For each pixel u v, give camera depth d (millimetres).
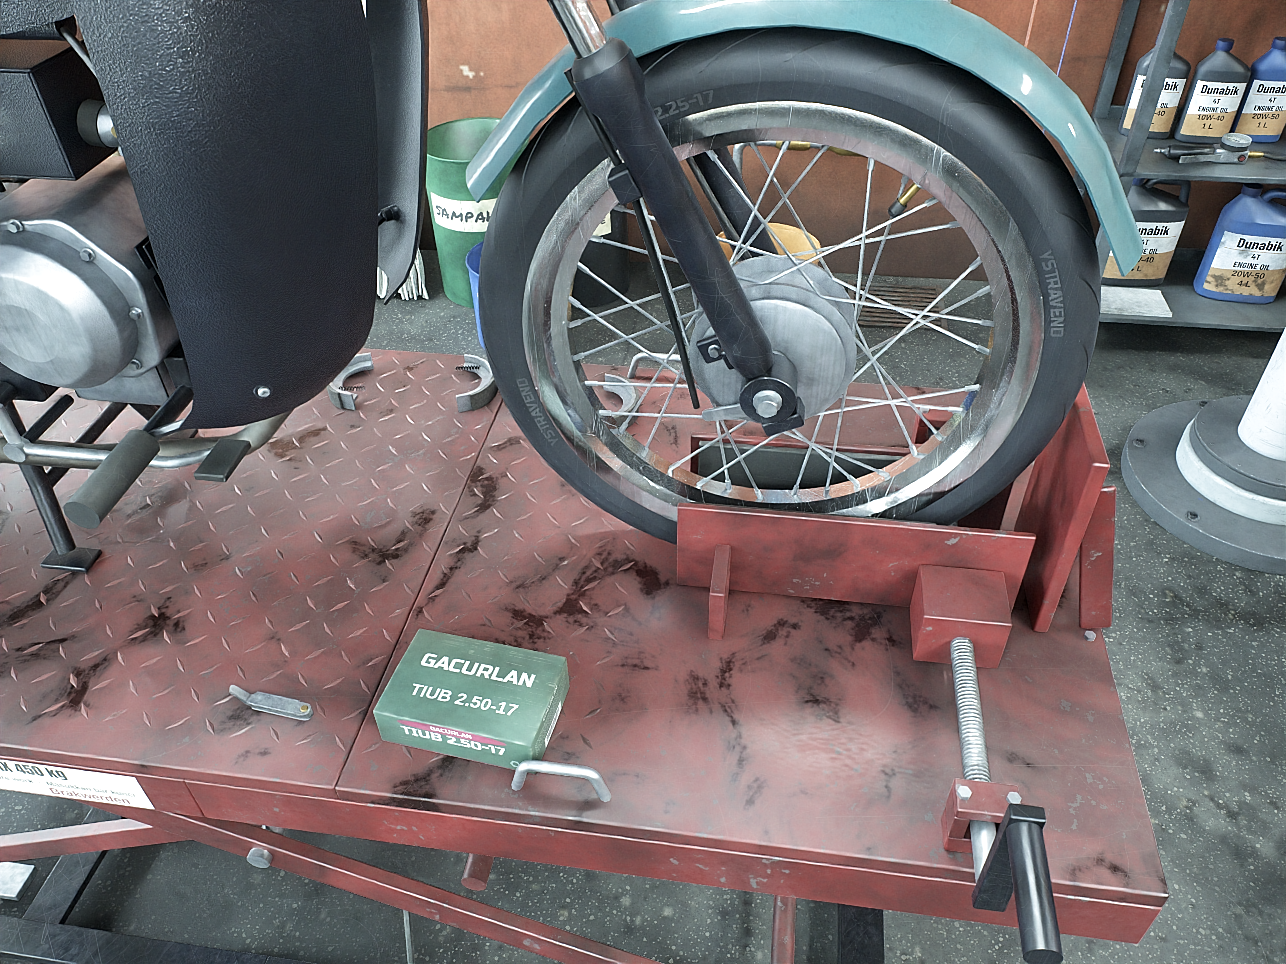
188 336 753
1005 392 868
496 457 1214
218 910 1506
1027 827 666
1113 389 2467
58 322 865
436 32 2650
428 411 1289
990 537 934
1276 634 1868
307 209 725
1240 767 1656
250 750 903
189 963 1398
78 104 844
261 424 994
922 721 911
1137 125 2188
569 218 819
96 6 577
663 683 950
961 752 848
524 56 2656
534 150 797
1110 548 918
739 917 1481
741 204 885
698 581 1034
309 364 826
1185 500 2086
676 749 894
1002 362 864
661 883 1524
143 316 903
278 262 728
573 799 858
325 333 817
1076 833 825
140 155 631
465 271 2747
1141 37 2401
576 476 1004
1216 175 2234
